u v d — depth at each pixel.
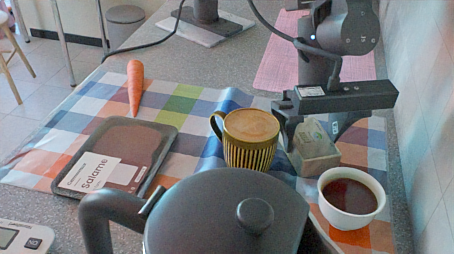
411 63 0.687
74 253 0.488
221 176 0.293
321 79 0.539
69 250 0.492
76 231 0.514
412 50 0.696
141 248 0.497
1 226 0.495
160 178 0.593
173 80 0.816
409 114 0.642
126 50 0.902
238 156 0.550
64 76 2.533
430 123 0.534
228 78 0.830
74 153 0.630
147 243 0.249
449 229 0.415
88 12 2.727
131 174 0.578
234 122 0.565
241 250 0.240
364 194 0.524
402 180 0.608
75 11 2.748
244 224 0.236
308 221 0.282
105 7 2.670
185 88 0.792
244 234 0.250
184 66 0.863
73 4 2.718
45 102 2.300
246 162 0.553
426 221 0.484
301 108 0.466
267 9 1.139
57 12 2.147
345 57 0.919
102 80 0.805
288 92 0.590
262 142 0.532
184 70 0.850
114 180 0.567
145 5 2.588
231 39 0.977
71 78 2.399
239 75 0.841
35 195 0.560
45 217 0.530
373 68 0.882
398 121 0.703
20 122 2.146
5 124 2.128
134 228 0.286
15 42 2.308
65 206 0.546
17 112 2.215
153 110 0.729
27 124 2.134
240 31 0.995
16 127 2.111
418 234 0.503
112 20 2.383
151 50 0.917
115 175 0.575
